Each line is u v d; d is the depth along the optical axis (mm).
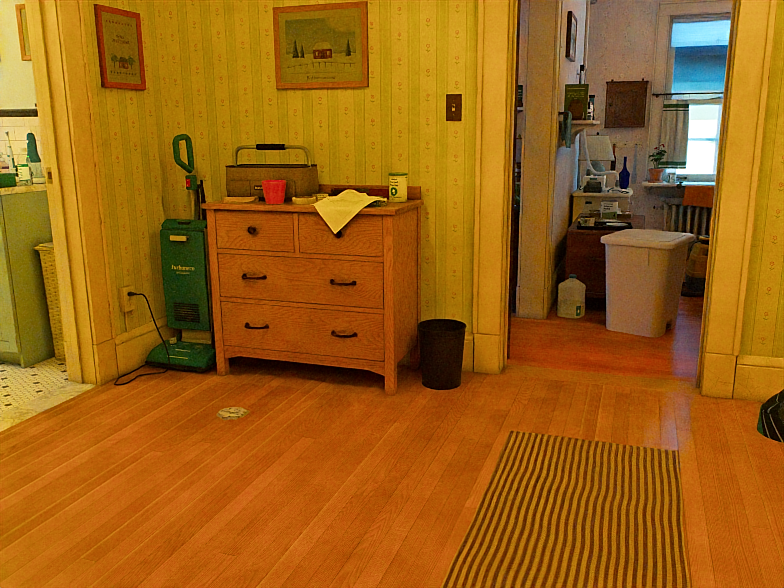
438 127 3171
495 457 2487
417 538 2001
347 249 2980
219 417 2850
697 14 6124
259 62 3380
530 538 1986
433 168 3219
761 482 2298
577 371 3347
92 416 2870
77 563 1898
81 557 1924
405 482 2317
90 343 3173
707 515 2107
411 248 3171
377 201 2921
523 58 6668
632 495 2211
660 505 2144
